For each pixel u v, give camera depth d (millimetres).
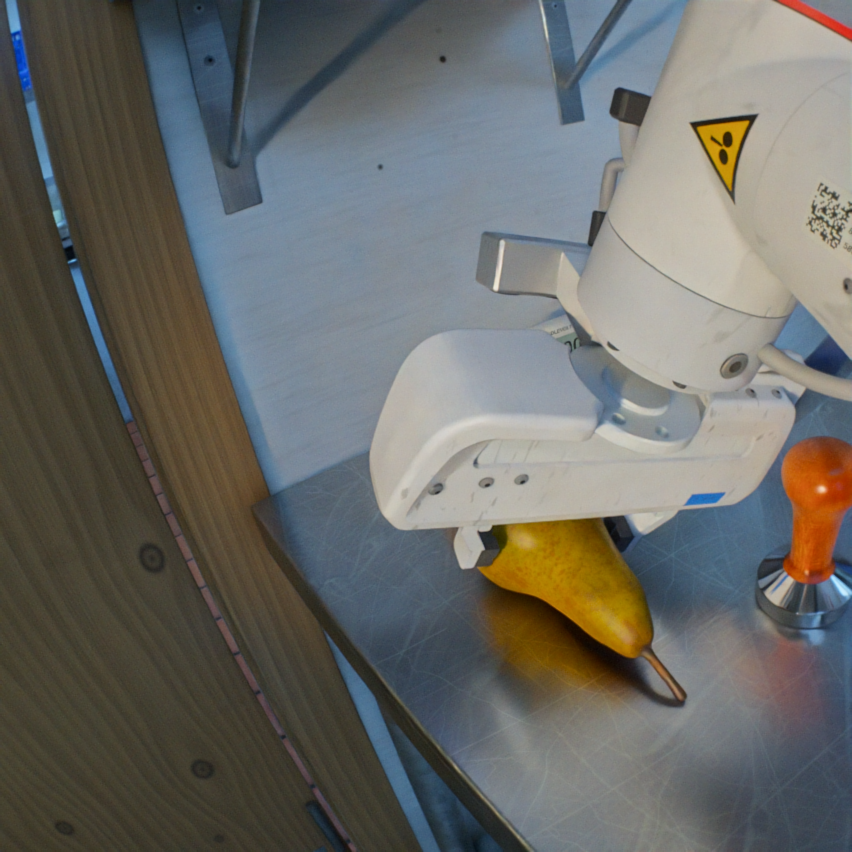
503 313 609
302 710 625
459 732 311
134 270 426
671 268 215
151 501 571
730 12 166
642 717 296
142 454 2590
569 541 334
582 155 596
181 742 666
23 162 425
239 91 373
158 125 402
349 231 511
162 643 619
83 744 603
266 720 715
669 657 324
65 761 597
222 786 715
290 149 465
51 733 579
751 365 235
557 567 331
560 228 611
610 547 335
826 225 147
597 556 328
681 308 220
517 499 292
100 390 518
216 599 553
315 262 506
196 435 488
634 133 222
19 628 534
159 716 642
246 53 344
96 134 381
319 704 634
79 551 548
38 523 520
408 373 271
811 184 149
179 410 475
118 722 618
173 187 421
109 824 649
